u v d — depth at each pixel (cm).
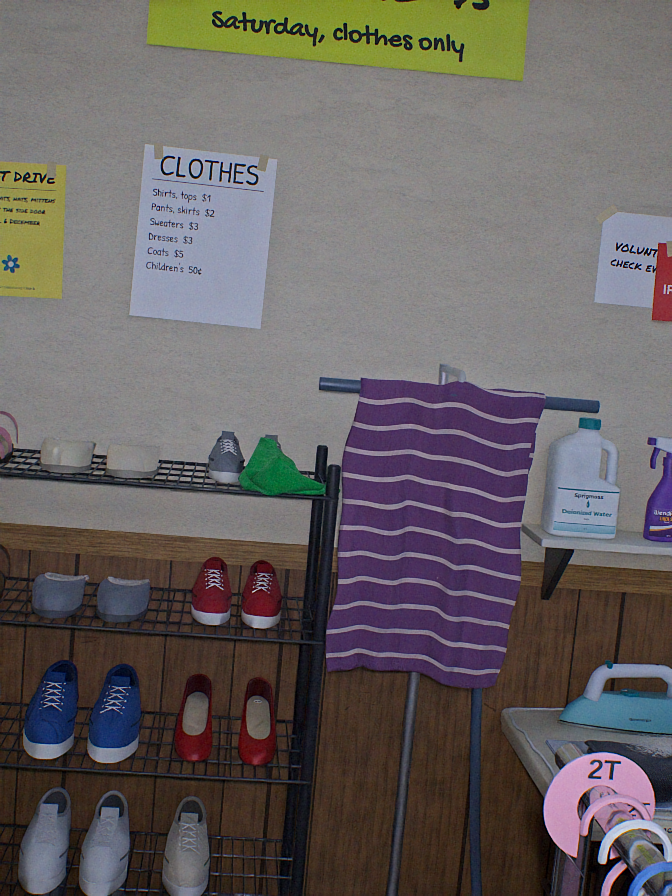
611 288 264.5
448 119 257.5
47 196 252.8
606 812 89.5
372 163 257.4
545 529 258.0
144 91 252.0
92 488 260.7
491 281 262.3
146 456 231.2
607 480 258.5
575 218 262.1
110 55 250.6
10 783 266.6
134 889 243.0
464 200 259.8
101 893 237.1
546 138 259.6
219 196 255.6
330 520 228.3
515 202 260.7
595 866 253.6
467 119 257.9
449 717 272.7
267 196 256.3
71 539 261.1
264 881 273.8
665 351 267.1
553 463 255.8
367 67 255.0
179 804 261.3
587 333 265.2
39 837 242.6
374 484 229.1
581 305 264.4
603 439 257.5
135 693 248.9
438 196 259.3
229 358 259.8
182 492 262.3
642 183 262.4
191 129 253.6
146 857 271.0
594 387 266.8
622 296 264.9
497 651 235.3
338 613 231.0
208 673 267.2
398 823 259.7
